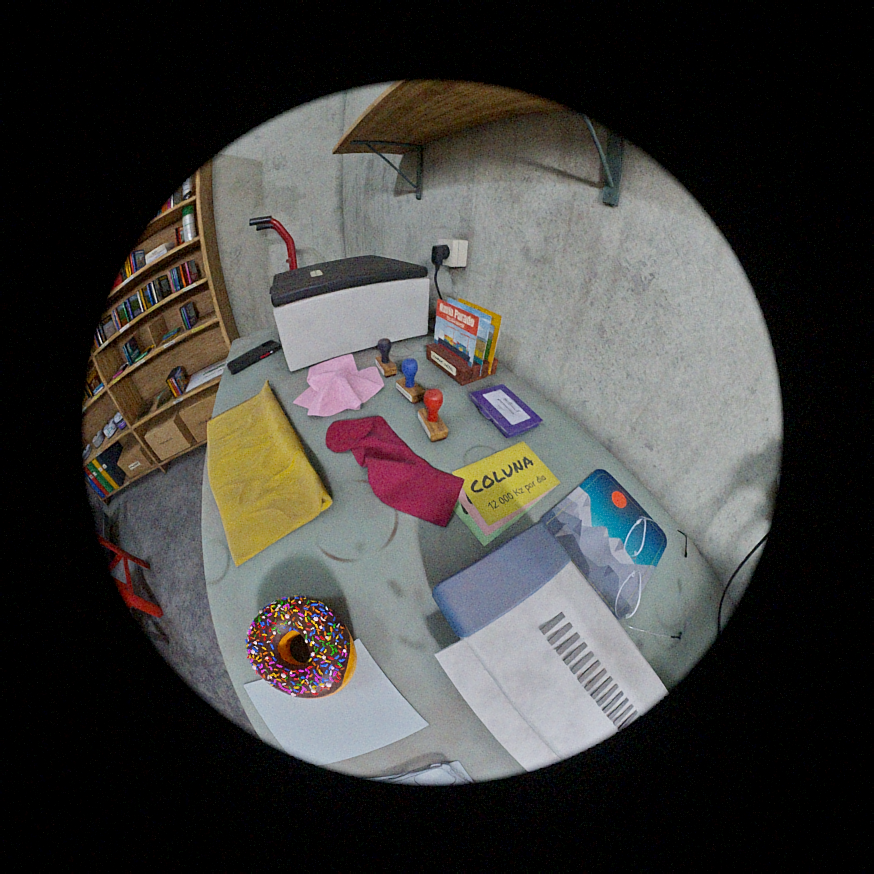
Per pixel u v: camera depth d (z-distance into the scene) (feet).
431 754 0.305
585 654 0.399
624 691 0.277
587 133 0.414
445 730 0.378
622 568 0.724
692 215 0.323
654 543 0.775
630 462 1.098
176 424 3.245
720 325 0.462
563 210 0.842
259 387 1.484
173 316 2.690
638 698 0.239
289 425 1.166
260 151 1.649
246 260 3.073
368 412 1.322
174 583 2.054
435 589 0.591
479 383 1.545
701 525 0.714
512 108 0.492
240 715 1.003
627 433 1.076
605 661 0.367
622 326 0.906
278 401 1.377
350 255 3.835
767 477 0.348
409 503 0.936
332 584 0.715
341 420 1.229
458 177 1.234
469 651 0.516
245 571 0.686
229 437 1.138
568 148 0.560
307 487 0.949
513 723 0.336
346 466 1.070
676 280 0.566
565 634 0.452
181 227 1.623
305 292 1.282
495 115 0.613
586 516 0.906
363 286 1.472
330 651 0.454
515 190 0.983
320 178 2.706
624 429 1.087
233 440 1.125
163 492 3.138
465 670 0.475
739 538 0.478
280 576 0.704
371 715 0.402
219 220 2.210
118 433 2.292
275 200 2.592
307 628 0.494
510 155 0.833
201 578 2.300
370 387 1.436
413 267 1.555
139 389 2.799
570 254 0.962
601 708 0.264
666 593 0.604
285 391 1.448
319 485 0.886
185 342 3.159
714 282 0.406
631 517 0.882
